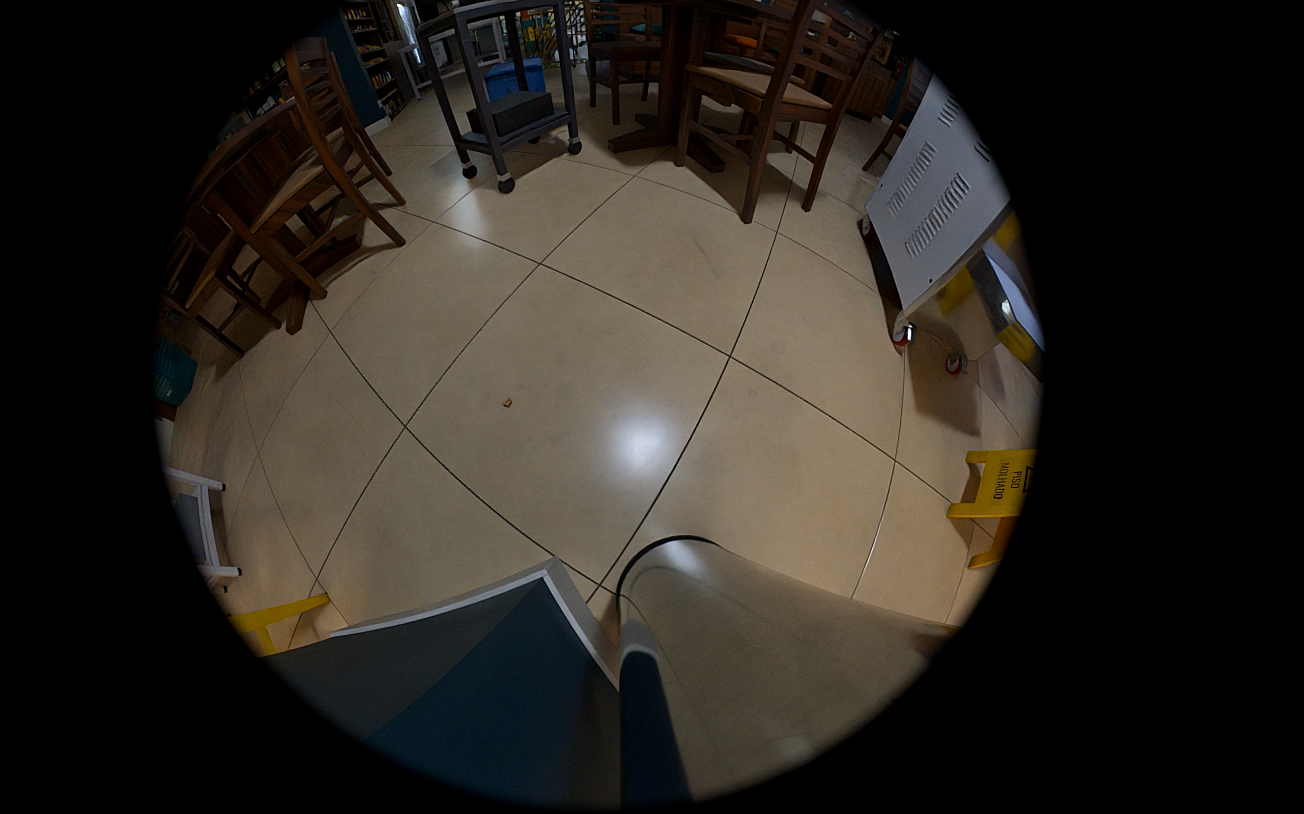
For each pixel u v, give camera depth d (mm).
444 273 856
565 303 769
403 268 891
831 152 1257
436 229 968
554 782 78
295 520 526
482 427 640
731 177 1024
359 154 775
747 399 633
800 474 549
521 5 446
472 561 514
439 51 3472
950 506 418
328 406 681
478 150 890
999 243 214
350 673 118
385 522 545
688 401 640
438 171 1209
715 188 983
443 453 617
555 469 595
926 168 409
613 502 561
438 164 1254
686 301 753
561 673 237
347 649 205
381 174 911
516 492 577
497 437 629
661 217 904
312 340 799
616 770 126
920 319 545
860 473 527
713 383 654
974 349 466
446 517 555
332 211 800
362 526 537
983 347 432
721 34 1106
